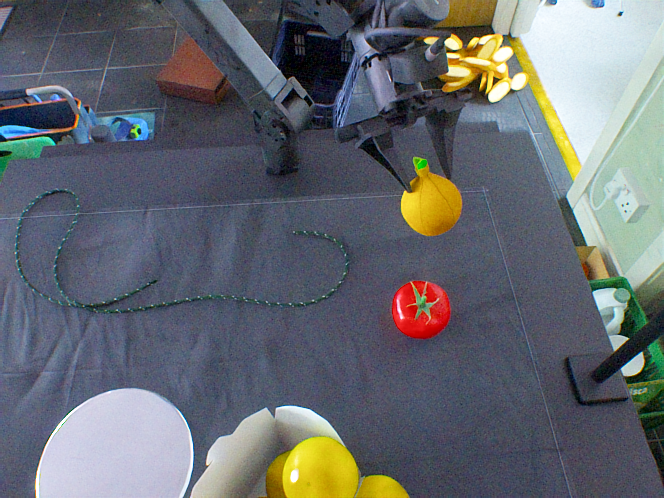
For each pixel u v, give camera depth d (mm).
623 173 1534
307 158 868
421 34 458
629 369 1407
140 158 875
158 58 2425
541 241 768
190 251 767
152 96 2275
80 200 826
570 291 720
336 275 740
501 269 741
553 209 801
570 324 693
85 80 2347
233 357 674
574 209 1871
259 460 572
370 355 672
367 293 723
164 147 892
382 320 700
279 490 524
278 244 771
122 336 692
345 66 2326
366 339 685
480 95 2244
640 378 1535
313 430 529
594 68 2338
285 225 790
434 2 528
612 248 1673
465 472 591
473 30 2508
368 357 671
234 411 635
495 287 725
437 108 593
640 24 2527
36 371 666
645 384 1280
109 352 680
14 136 1841
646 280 1488
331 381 654
